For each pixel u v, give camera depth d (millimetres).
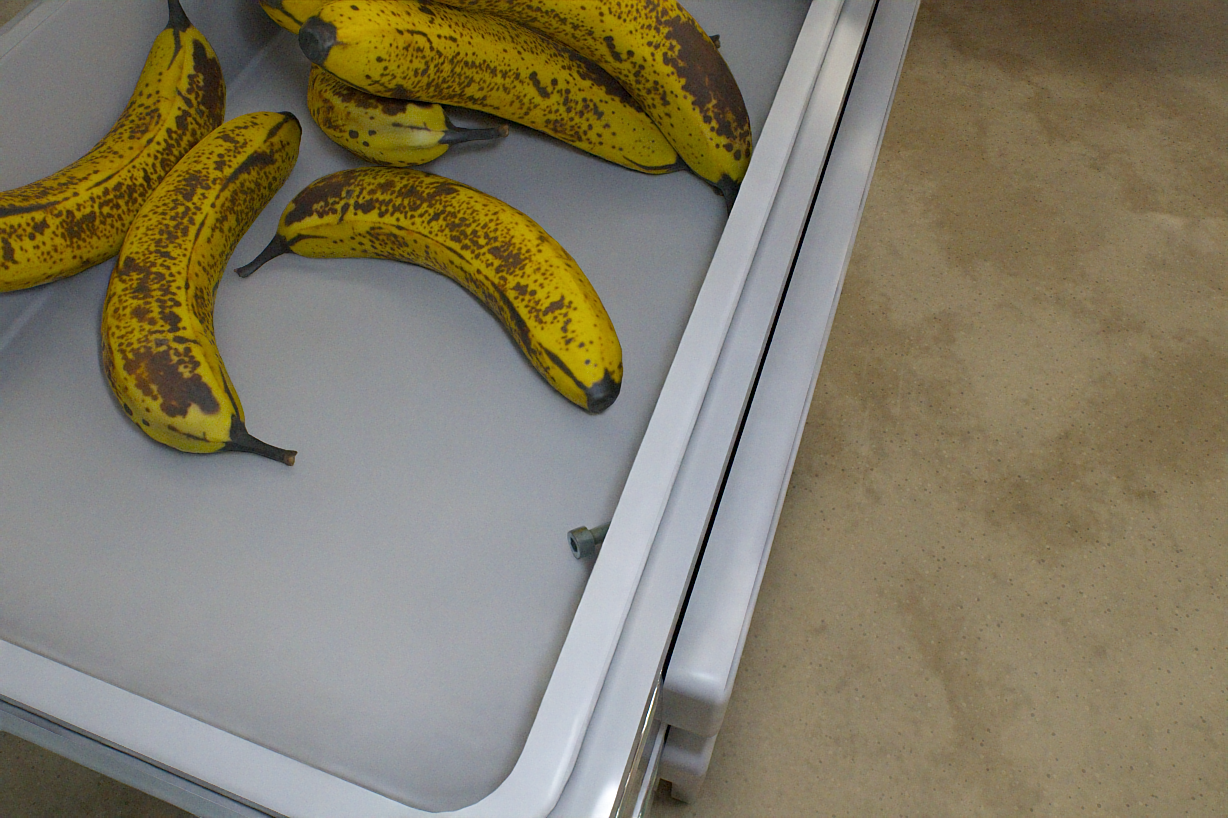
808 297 278
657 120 351
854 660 614
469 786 253
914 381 741
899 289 796
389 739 261
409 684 270
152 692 271
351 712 266
